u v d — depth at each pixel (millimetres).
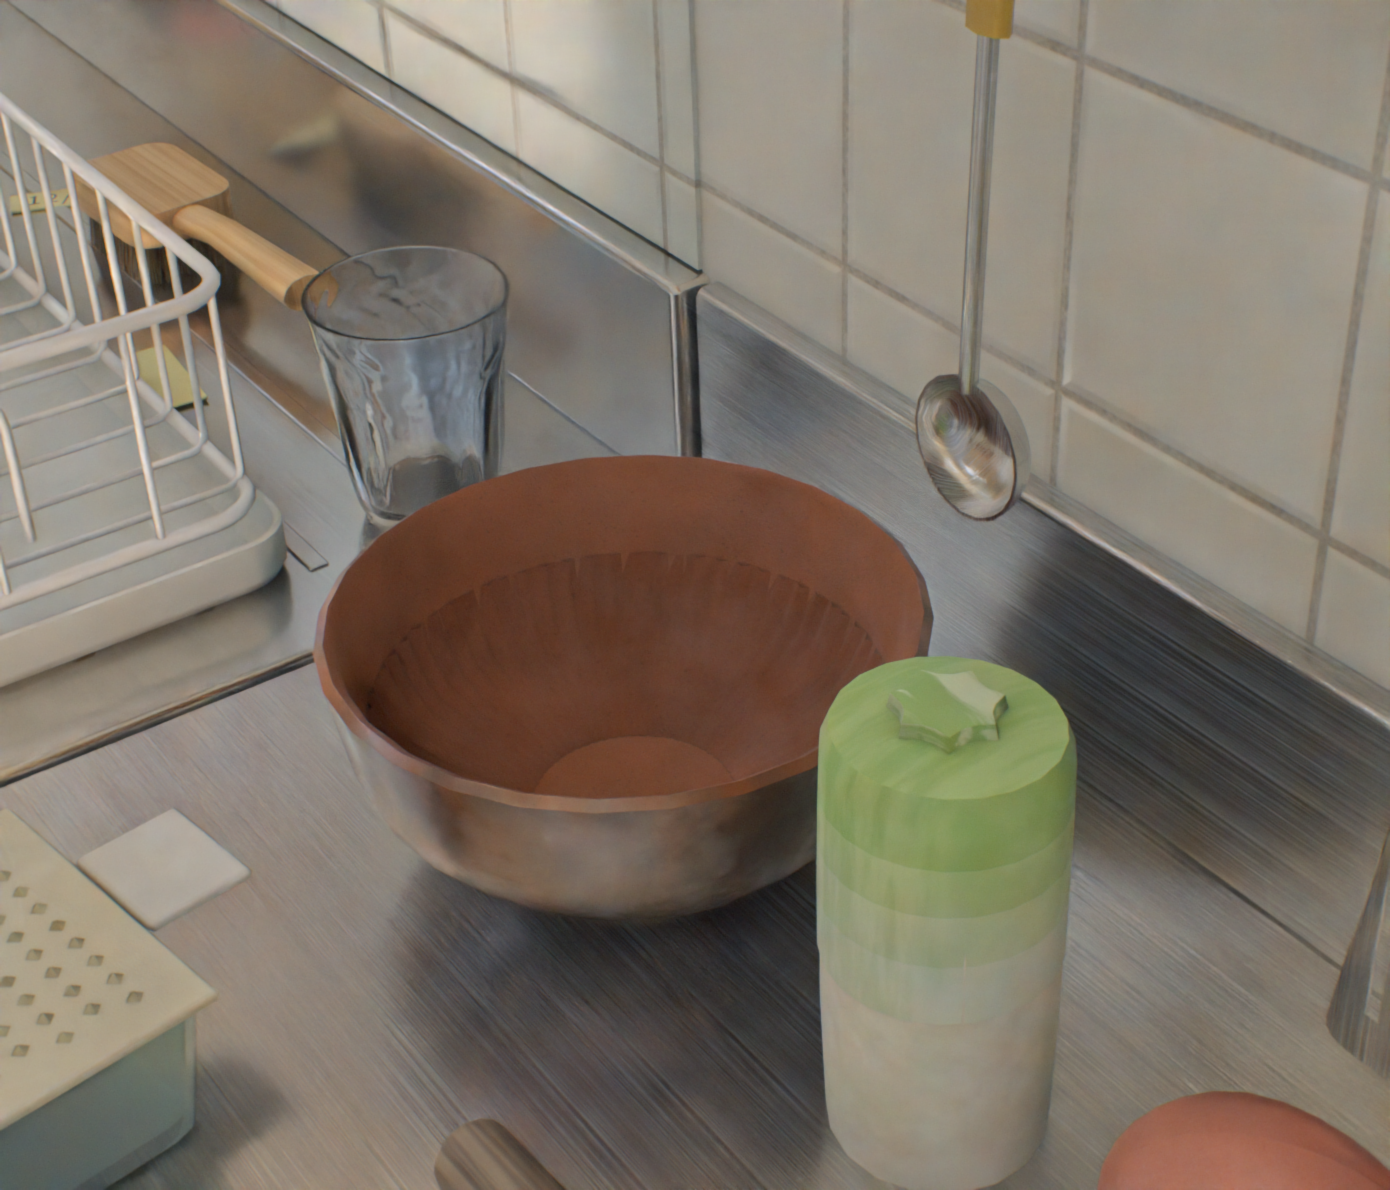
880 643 762
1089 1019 699
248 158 1193
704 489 803
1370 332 628
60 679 856
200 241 1115
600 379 961
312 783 801
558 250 952
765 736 783
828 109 794
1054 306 731
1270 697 696
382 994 717
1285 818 710
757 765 776
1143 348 704
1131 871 751
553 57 931
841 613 782
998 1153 643
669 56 861
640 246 917
